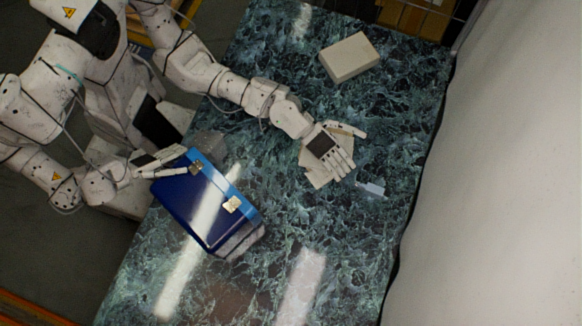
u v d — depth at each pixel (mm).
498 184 700
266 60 1562
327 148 1308
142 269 1327
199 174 1251
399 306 1084
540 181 569
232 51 1574
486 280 607
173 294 1304
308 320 1280
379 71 1547
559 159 533
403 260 1291
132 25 2541
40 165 1175
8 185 2252
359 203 1393
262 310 1289
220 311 1288
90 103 1243
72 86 962
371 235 1360
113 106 1233
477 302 617
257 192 1405
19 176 2268
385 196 1400
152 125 1488
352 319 1280
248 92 1269
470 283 662
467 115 1072
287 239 1356
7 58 2496
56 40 947
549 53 681
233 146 1456
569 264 423
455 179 996
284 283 1313
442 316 752
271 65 1555
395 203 1393
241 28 1606
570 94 552
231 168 1431
